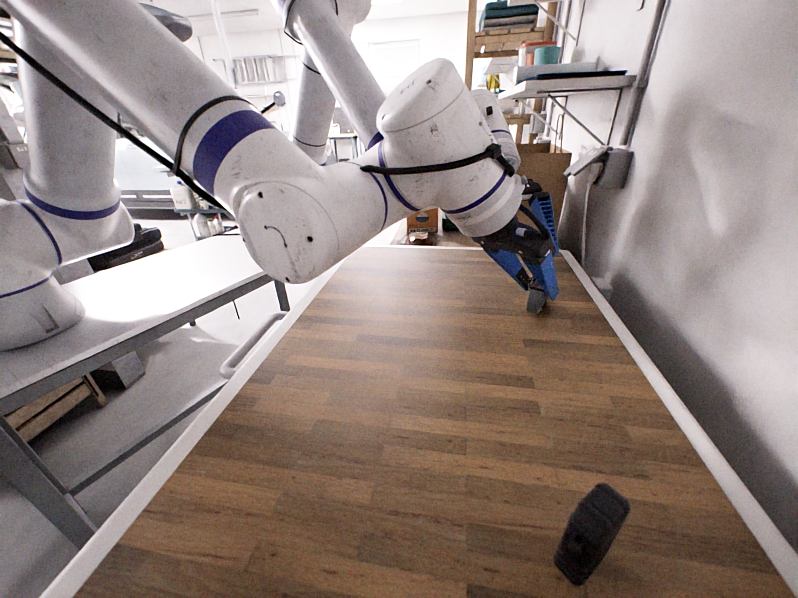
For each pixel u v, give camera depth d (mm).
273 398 430
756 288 421
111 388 1695
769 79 419
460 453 351
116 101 316
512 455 347
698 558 263
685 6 591
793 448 366
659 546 271
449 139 341
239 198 306
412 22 5918
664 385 428
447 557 270
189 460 355
